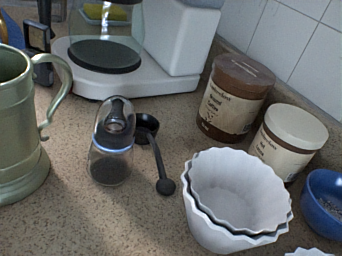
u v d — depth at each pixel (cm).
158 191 34.1
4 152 25.9
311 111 42.1
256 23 51.1
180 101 52.6
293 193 40.4
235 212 31.9
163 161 39.2
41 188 31.3
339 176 37.4
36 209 29.3
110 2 40.7
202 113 45.6
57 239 27.4
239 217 31.5
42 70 44.0
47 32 40.7
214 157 32.6
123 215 31.1
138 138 39.6
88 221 29.6
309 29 43.0
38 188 31.2
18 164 27.6
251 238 24.5
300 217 37.2
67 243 27.3
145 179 35.9
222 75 39.9
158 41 51.3
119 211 31.4
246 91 39.6
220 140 45.3
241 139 46.2
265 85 39.3
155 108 48.9
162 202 33.7
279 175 38.3
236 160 33.3
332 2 39.6
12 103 23.9
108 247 28.0
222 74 39.9
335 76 40.8
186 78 52.1
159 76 49.9
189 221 29.8
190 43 47.4
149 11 52.3
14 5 68.6
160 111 48.5
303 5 43.2
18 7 68.7
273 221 27.9
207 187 33.7
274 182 31.1
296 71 45.9
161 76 50.1
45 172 31.9
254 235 26.6
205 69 60.9
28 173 29.5
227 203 32.7
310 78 44.1
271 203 30.5
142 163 37.9
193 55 49.5
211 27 47.6
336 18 39.5
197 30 46.5
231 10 55.7
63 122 40.5
